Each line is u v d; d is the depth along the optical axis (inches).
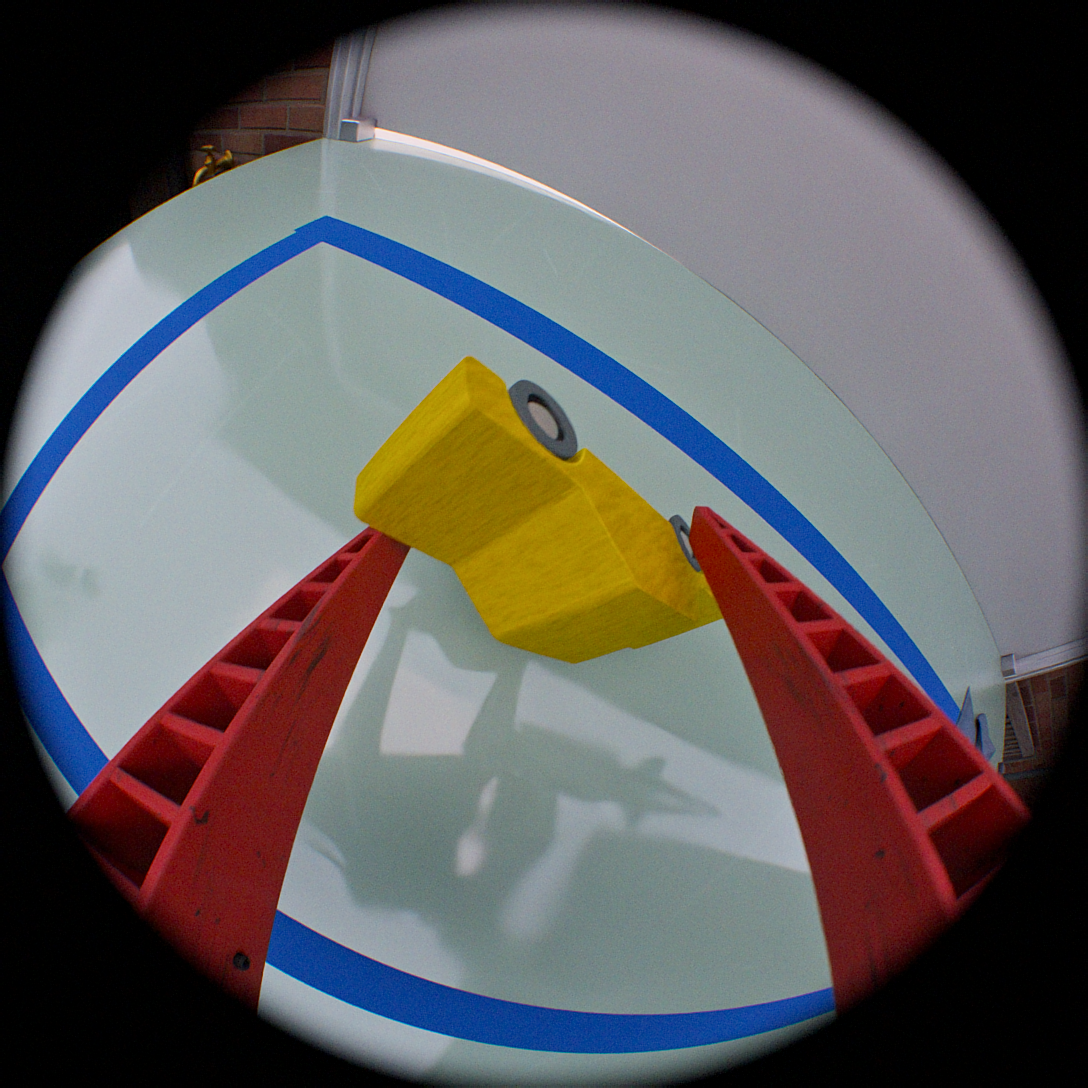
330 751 4.92
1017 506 11.45
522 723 6.08
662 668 7.23
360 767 5.00
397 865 4.55
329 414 6.76
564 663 6.66
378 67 8.34
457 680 6.00
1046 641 13.77
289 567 5.64
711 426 10.27
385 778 5.06
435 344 8.16
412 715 5.57
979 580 16.29
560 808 5.72
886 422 14.59
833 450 12.94
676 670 7.31
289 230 8.21
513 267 10.22
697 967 4.92
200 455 5.55
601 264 11.92
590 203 13.64
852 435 14.44
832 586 9.98
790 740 1.98
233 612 5.05
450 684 5.94
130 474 4.80
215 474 5.58
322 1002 2.77
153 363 5.53
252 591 5.28
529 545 3.41
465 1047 3.05
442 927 4.29
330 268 8.08
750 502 9.72
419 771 5.28
